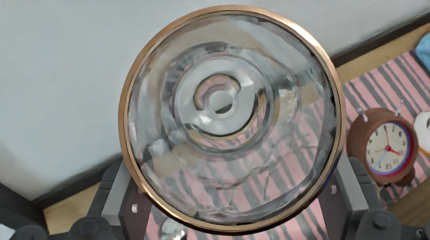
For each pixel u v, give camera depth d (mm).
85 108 356
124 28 297
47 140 365
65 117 351
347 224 95
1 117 300
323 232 415
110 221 97
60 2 242
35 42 258
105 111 377
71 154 409
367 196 103
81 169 447
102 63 318
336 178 105
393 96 492
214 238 423
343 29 469
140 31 309
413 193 424
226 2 330
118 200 101
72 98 334
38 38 257
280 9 374
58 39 269
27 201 418
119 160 448
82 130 383
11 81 275
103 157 449
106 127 401
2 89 275
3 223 372
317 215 425
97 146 423
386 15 492
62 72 301
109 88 351
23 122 323
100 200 107
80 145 404
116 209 97
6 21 226
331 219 109
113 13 278
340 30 467
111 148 441
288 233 418
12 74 270
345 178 105
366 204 94
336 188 105
